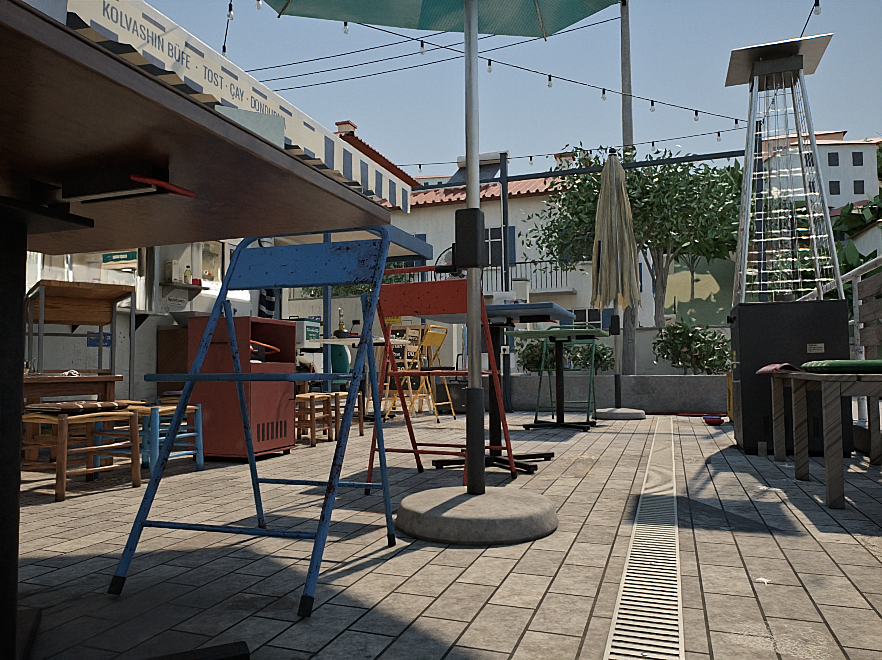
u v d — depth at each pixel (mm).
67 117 632
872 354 2972
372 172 5589
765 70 3500
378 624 1145
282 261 1654
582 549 1609
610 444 3816
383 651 1035
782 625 1127
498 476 2711
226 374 1263
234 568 1477
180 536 1767
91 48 535
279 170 804
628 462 3083
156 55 3228
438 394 6588
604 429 4752
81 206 971
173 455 2764
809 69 3682
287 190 894
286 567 1481
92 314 4271
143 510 1366
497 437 3047
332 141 4929
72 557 1576
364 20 3051
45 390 2666
